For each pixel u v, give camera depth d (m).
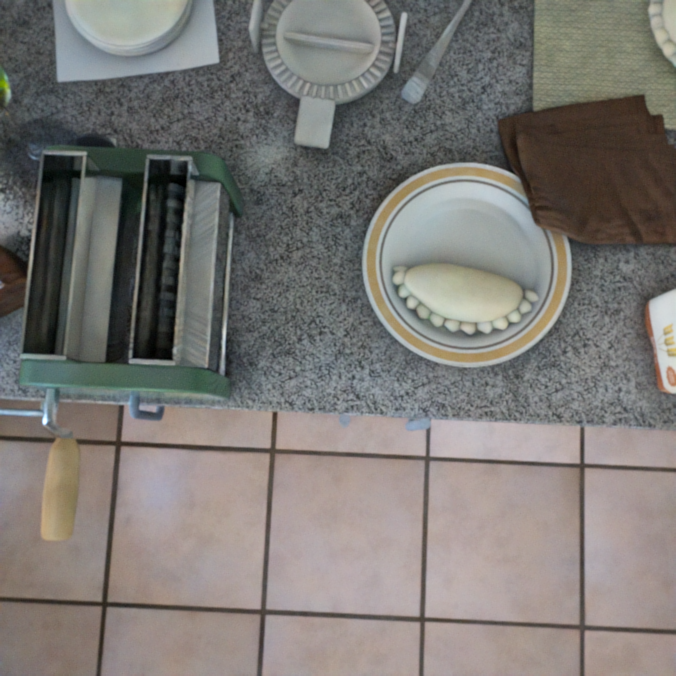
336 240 0.686
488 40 0.714
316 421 1.557
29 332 0.528
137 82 0.707
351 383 0.667
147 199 0.539
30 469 1.542
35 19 0.716
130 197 0.601
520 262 0.675
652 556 1.518
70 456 0.487
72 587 1.508
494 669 1.487
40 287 0.540
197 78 0.708
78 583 1.509
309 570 1.514
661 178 0.683
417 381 0.667
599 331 0.674
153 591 1.507
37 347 0.538
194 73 0.709
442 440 1.551
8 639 1.494
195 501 1.533
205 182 0.582
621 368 0.669
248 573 1.513
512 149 0.682
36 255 0.534
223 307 0.649
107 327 0.568
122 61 0.709
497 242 0.678
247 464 1.544
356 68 0.706
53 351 0.561
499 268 0.674
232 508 1.531
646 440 1.552
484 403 0.664
